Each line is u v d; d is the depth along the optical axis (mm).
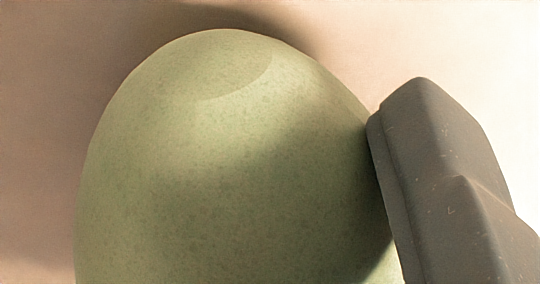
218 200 111
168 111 114
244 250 112
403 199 106
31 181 182
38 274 207
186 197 112
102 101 163
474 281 90
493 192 109
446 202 100
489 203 101
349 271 117
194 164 111
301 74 120
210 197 111
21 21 151
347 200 117
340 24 144
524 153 160
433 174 104
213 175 111
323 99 119
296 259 113
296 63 121
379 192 121
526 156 160
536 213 171
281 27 146
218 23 147
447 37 143
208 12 145
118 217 117
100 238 120
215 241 112
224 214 111
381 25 143
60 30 151
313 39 147
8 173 181
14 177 182
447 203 99
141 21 148
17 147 175
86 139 171
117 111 120
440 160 106
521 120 154
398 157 110
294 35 147
